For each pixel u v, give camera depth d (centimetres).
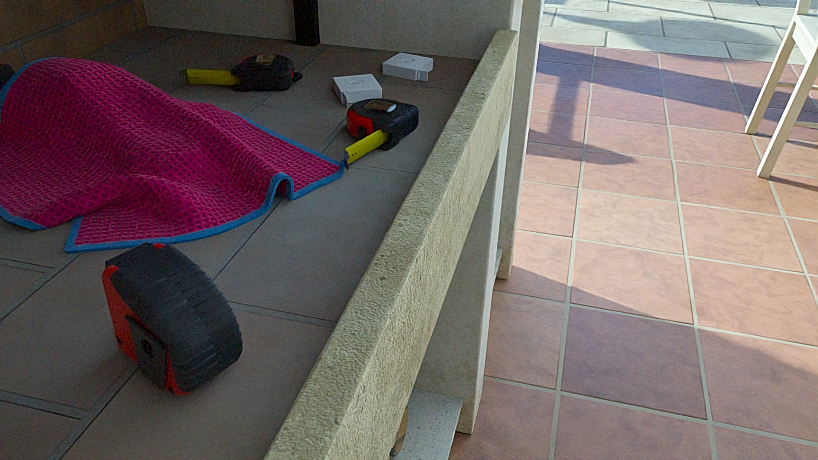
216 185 59.9
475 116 64.8
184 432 37.9
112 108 63.1
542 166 232.6
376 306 40.4
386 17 93.0
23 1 80.2
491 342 156.9
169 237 53.8
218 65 88.6
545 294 172.6
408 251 45.4
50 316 46.0
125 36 98.1
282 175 57.1
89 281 49.3
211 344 37.8
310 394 34.4
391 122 67.4
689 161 237.9
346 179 63.0
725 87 299.4
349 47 95.9
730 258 187.7
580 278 178.5
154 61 89.4
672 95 290.7
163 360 37.6
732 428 137.0
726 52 341.0
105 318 45.9
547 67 318.3
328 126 73.0
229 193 59.5
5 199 58.3
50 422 38.3
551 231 197.6
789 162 238.3
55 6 85.1
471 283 113.6
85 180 61.1
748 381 148.0
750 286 176.9
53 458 36.3
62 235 54.3
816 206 212.5
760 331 162.0
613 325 162.8
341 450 33.4
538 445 132.3
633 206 210.7
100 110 62.7
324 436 32.2
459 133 61.4
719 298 172.5
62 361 42.4
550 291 173.7
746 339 159.4
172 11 101.0
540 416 138.4
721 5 419.3
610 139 252.0
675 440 134.0
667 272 181.5
